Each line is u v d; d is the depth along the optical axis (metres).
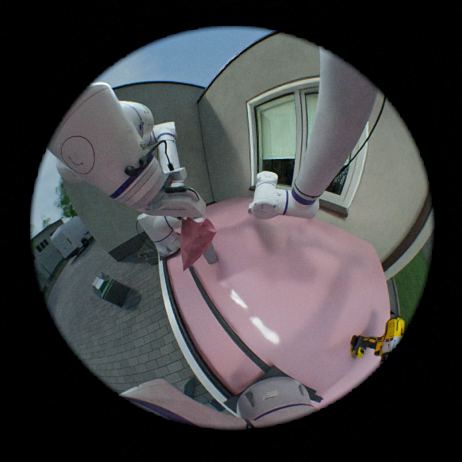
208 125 1.147
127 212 1.145
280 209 0.265
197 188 2.044
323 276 0.271
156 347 0.284
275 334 0.159
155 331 0.424
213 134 1.212
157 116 0.668
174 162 0.361
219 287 0.327
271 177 0.307
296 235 0.529
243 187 1.402
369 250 0.236
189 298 0.286
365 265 0.193
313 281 0.271
